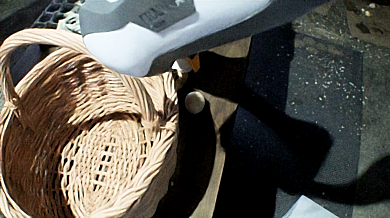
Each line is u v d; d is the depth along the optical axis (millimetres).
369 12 2182
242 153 1474
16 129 478
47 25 799
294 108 1639
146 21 180
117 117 652
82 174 573
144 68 249
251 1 129
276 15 132
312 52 1911
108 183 556
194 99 639
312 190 1360
